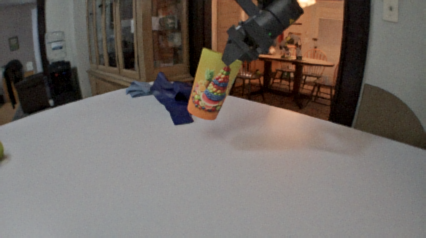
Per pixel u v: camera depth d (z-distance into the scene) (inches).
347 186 10.50
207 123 20.07
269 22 11.58
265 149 15.37
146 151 14.77
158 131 18.14
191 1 44.16
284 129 18.78
